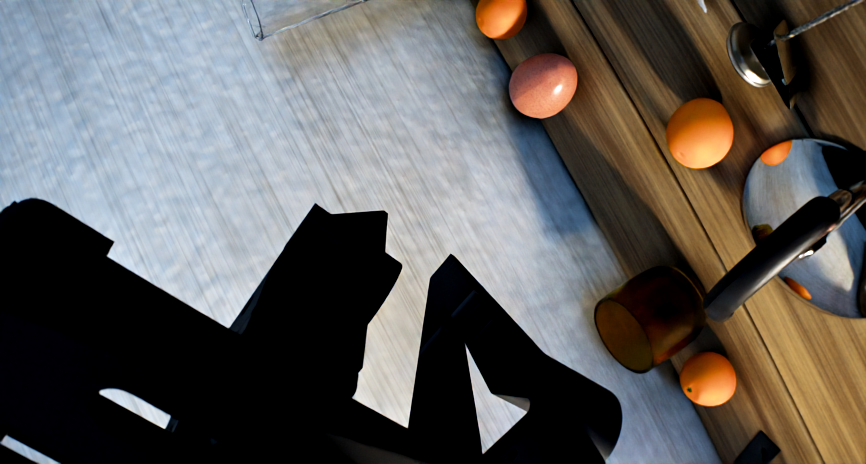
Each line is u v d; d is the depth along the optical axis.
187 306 0.088
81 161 0.589
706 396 0.560
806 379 0.501
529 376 0.129
